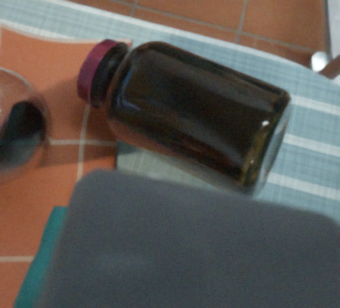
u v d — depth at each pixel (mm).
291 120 426
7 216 390
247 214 51
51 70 431
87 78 377
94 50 385
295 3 1413
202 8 1395
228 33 1373
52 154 408
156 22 1375
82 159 407
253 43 1366
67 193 398
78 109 421
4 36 440
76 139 412
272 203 57
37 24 446
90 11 453
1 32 441
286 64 444
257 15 1395
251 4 1406
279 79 438
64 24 447
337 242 50
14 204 393
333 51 1077
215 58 442
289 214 55
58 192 398
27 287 82
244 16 1393
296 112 429
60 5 453
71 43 439
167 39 446
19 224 389
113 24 449
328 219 56
